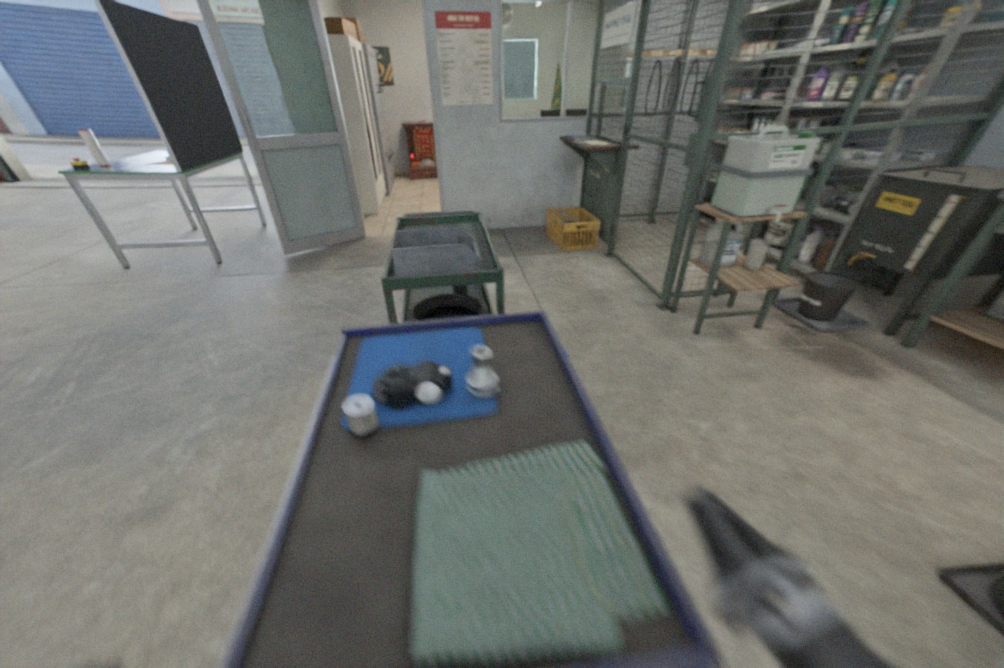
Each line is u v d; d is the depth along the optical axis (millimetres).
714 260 2287
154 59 3101
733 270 2401
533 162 4130
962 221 2132
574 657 389
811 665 269
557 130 4002
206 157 3579
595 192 3909
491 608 416
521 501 525
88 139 3251
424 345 848
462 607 415
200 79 3642
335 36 4038
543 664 385
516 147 4028
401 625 413
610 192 3566
